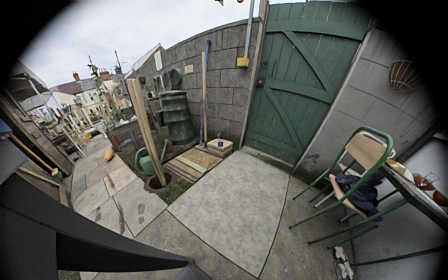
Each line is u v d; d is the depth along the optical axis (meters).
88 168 1.307
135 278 0.486
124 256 0.093
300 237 0.698
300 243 0.665
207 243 0.688
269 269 0.564
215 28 0.540
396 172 0.195
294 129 1.016
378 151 0.196
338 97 0.490
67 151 1.822
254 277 0.538
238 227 0.770
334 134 0.680
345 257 0.533
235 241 0.699
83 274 0.411
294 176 1.224
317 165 0.978
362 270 0.392
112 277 0.457
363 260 0.423
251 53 0.621
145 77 1.482
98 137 2.762
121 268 0.094
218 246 0.674
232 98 1.088
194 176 1.159
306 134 0.959
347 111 0.494
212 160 1.421
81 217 0.062
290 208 0.889
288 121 0.988
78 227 0.051
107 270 0.076
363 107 0.389
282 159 1.372
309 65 0.507
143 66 1.282
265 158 1.480
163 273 0.535
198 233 0.732
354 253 0.529
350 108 0.464
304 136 0.988
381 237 0.361
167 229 0.737
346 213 0.823
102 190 0.965
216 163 1.375
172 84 1.337
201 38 0.668
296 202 0.938
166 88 1.468
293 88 0.725
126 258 0.097
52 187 0.589
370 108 0.354
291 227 0.734
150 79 1.464
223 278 0.539
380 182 0.485
